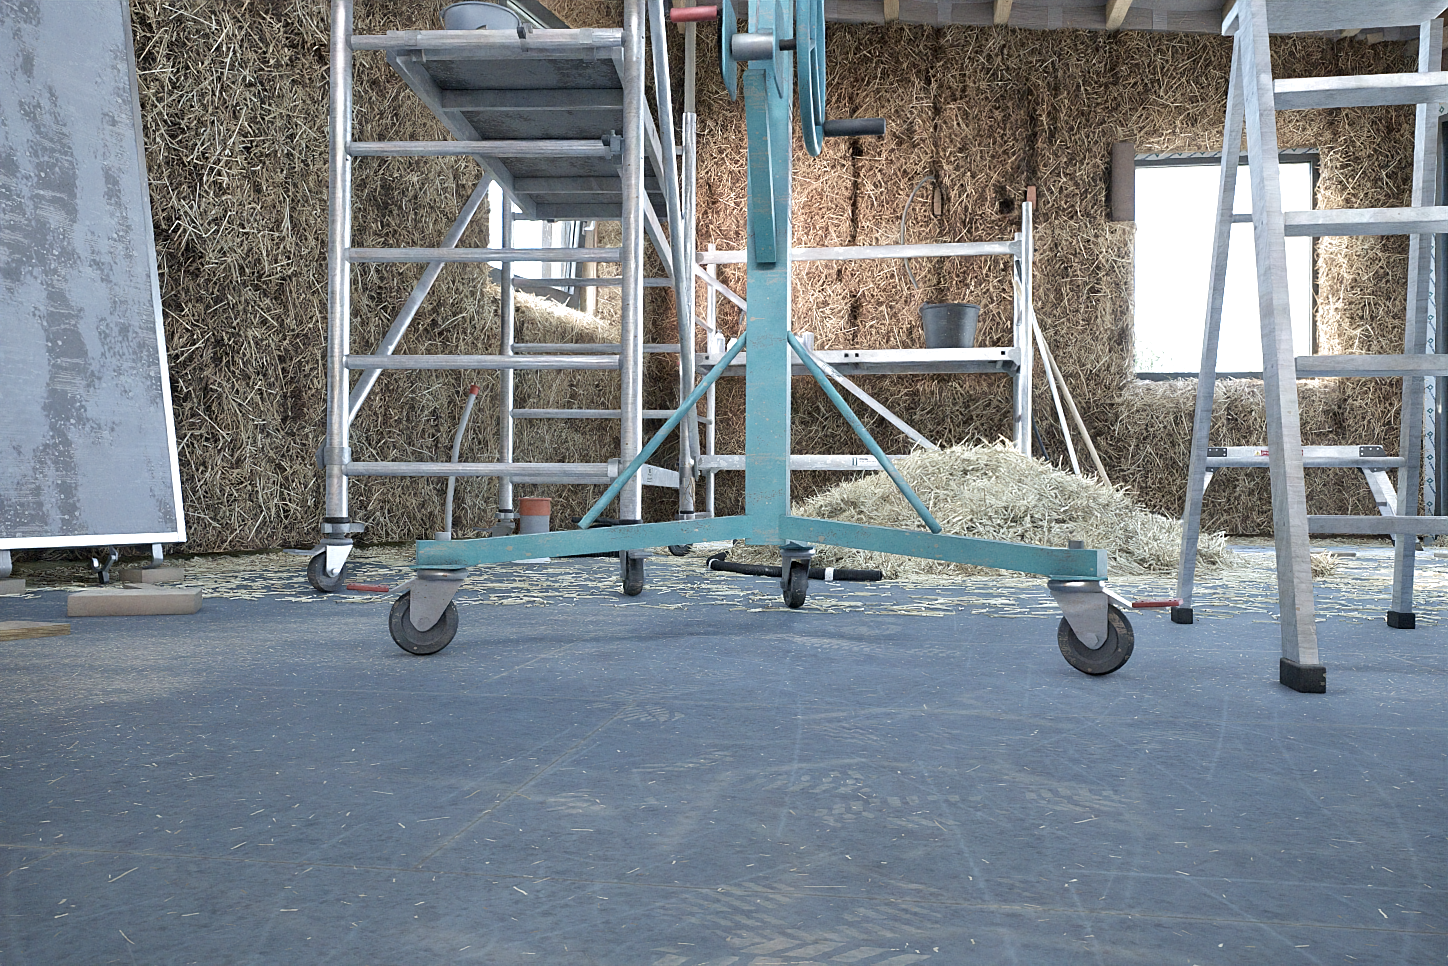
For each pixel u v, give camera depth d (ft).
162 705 4.104
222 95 11.706
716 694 4.409
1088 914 2.104
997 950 1.934
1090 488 12.780
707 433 21.102
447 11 9.876
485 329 16.221
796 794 2.937
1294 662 4.621
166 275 11.052
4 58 8.928
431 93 9.971
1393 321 19.488
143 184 10.030
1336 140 20.020
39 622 6.181
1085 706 4.207
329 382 8.864
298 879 2.266
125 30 10.100
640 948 1.932
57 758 3.279
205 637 6.037
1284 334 5.088
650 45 21.688
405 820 2.680
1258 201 5.443
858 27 21.180
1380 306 19.513
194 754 3.340
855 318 21.232
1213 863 2.404
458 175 15.732
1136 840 2.562
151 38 10.900
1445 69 19.044
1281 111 19.836
